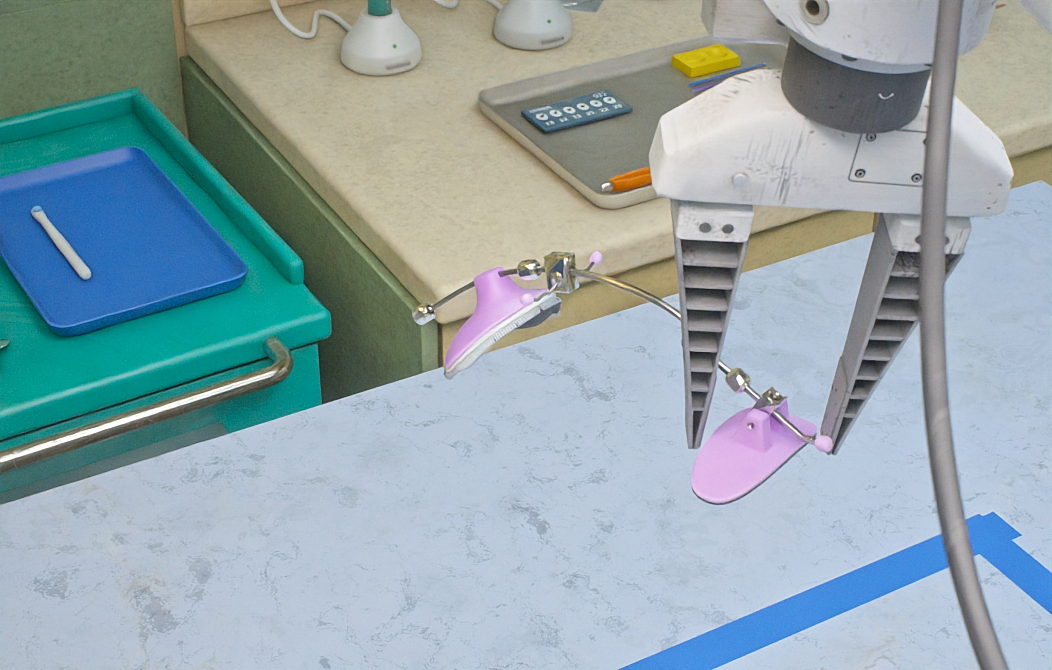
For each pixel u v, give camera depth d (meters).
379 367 1.607
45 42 1.816
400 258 1.505
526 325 0.820
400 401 1.292
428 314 0.813
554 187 1.597
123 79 1.881
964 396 1.307
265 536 1.163
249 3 1.899
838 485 1.217
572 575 1.136
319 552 1.151
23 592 1.115
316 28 1.869
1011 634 1.096
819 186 0.627
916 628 1.099
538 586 1.127
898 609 1.113
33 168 1.727
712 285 0.662
